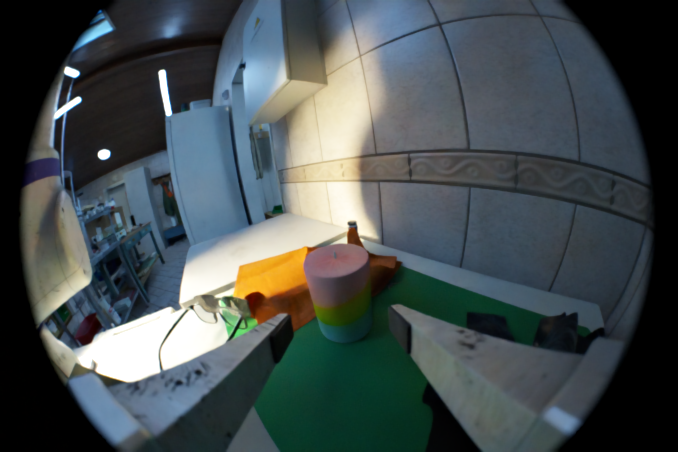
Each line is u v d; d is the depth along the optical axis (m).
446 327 0.053
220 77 1.573
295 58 0.334
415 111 0.284
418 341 0.057
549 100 0.091
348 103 0.393
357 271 0.155
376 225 0.462
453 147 0.258
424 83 0.244
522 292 0.170
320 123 0.494
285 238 0.536
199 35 0.992
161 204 3.236
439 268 0.290
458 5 0.102
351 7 0.240
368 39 0.270
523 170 0.174
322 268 0.164
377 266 0.257
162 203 3.254
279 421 0.090
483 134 0.208
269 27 0.312
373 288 0.255
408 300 0.230
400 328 0.074
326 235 0.517
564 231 0.130
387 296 0.247
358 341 0.181
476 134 0.217
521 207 0.192
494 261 0.250
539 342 0.065
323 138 0.507
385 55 0.267
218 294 0.316
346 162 0.472
